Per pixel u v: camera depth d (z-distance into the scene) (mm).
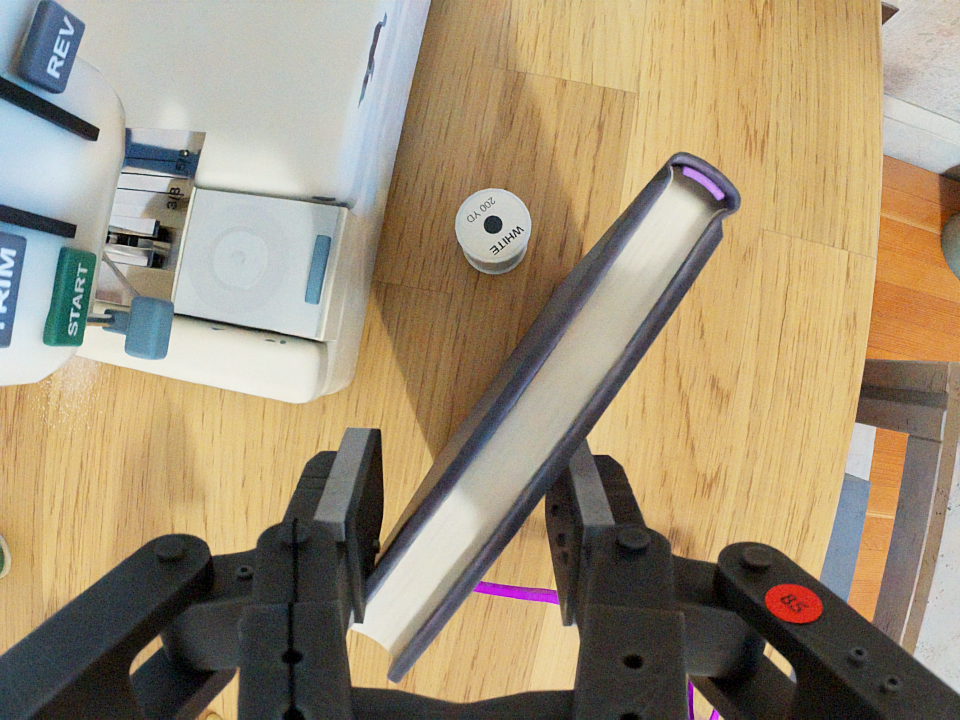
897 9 585
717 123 313
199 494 322
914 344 1035
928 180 1032
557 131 316
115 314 162
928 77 755
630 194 315
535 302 317
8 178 105
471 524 121
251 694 64
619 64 314
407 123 318
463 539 121
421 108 318
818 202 312
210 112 235
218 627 92
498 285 317
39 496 325
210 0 235
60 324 130
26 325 122
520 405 120
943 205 1031
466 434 142
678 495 315
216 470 322
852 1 310
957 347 1032
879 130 310
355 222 254
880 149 311
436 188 318
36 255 120
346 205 245
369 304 319
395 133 291
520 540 317
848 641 77
